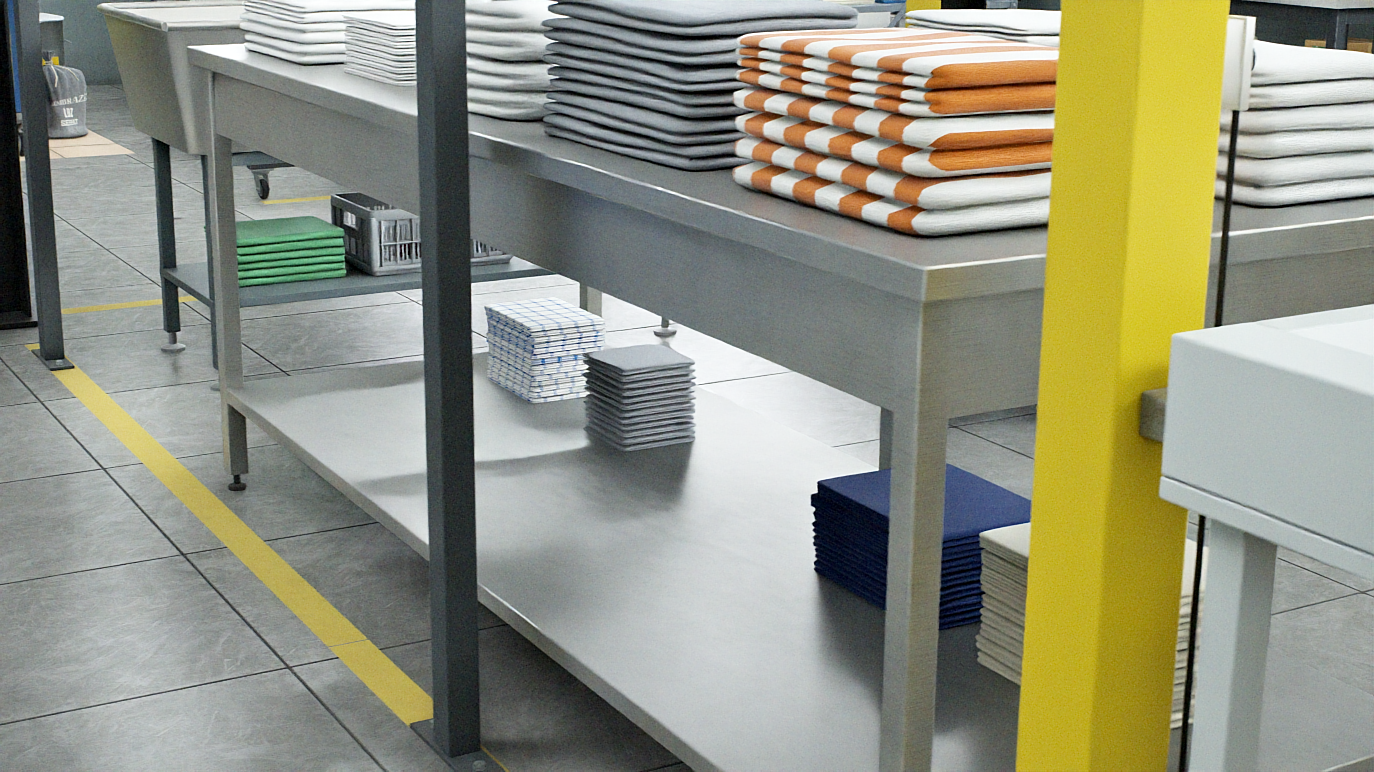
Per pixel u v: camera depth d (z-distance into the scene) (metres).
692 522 3.174
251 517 3.845
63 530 3.759
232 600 3.416
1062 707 1.756
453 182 2.602
